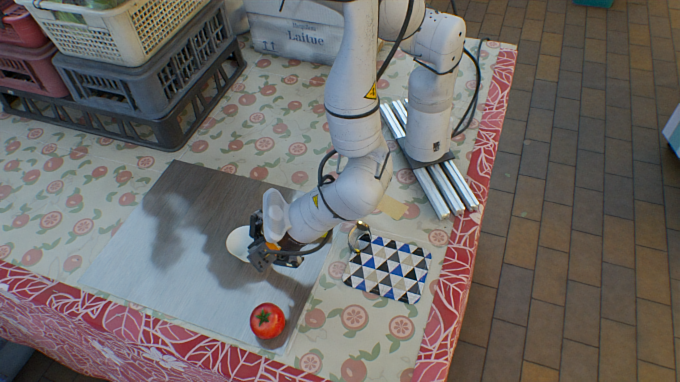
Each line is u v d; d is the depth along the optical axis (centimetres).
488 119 119.1
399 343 83.6
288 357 83.1
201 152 117.6
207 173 112.6
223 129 122.6
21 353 171.3
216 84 128.5
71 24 98.2
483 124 118.0
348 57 54.7
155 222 104.0
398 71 134.1
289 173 111.3
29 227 105.3
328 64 137.3
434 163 107.3
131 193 110.1
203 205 106.4
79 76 111.0
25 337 134.5
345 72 56.1
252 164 113.9
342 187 66.4
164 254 98.4
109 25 94.8
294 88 131.8
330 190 68.4
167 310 90.1
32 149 122.0
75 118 129.1
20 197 111.4
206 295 91.7
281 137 119.4
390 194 105.5
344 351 83.2
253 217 86.2
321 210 72.8
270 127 122.0
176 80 121.7
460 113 121.3
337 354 83.0
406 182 107.5
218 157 116.1
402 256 94.6
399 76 132.6
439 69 87.3
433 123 98.6
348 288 91.1
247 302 90.3
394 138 116.8
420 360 81.3
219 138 120.5
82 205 108.6
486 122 118.4
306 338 85.2
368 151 63.6
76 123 125.2
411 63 136.2
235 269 95.1
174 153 117.9
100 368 127.9
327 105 60.8
